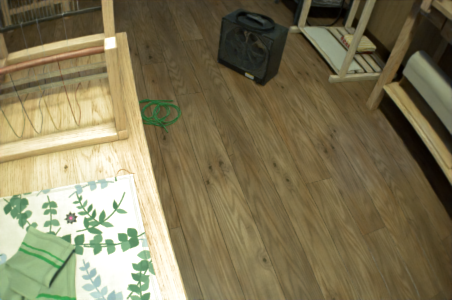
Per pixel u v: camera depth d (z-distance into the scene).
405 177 1.480
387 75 1.545
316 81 1.840
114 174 0.526
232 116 1.588
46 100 0.611
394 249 1.232
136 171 0.535
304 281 1.126
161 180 1.327
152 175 0.534
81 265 0.424
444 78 1.276
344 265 1.176
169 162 1.385
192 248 1.166
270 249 1.195
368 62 1.985
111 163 0.538
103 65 0.606
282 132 1.561
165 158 1.395
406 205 1.377
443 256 1.219
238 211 1.281
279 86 1.768
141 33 1.958
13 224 0.442
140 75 1.705
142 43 1.890
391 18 1.942
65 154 0.537
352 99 1.786
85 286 0.406
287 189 1.367
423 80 1.361
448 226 1.322
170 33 1.982
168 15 2.125
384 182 1.446
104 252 0.442
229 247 1.184
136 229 0.472
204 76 1.748
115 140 0.566
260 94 1.708
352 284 1.128
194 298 1.051
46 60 0.405
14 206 0.461
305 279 1.131
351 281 1.135
